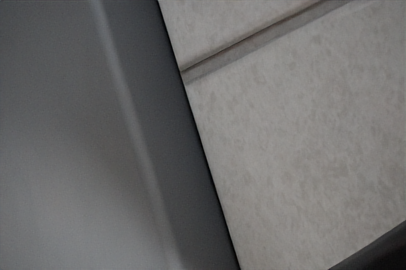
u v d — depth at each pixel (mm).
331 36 164
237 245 202
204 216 203
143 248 204
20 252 262
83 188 221
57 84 221
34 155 240
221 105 195
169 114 204
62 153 226
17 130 245
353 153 166
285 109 178
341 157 169
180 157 203
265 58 180
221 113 196
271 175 186
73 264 235
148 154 198
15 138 248
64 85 218
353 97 163
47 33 219
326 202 175
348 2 160
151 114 201
